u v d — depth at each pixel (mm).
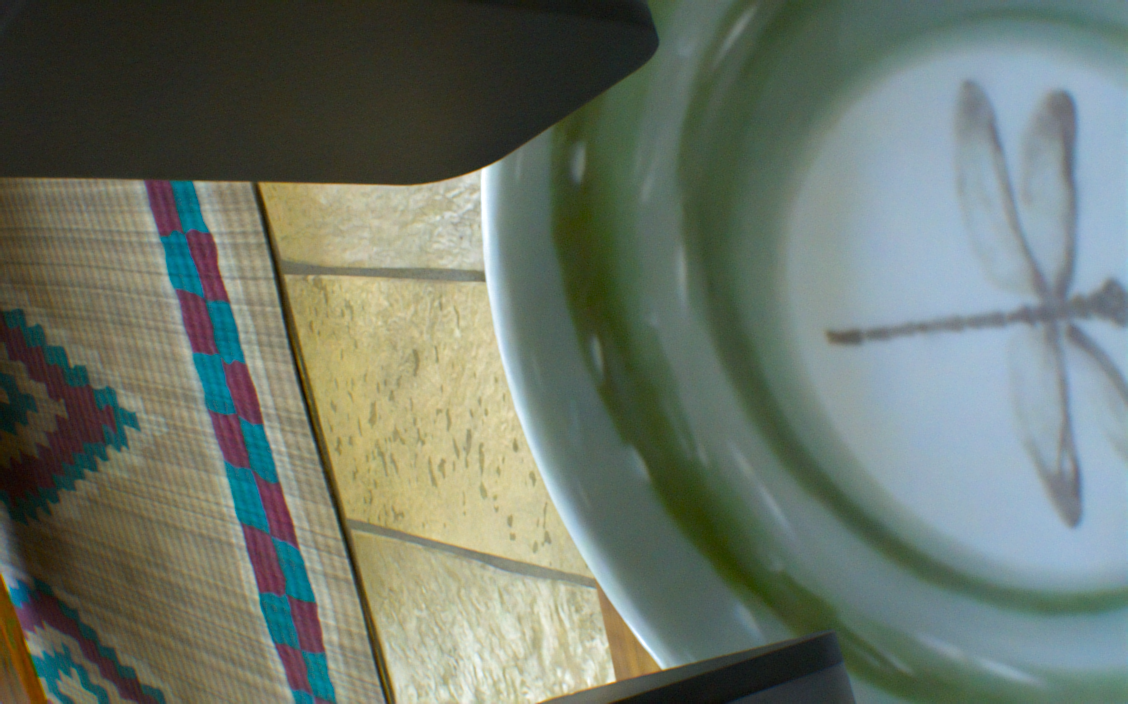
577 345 142
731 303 138
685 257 139
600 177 136
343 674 1366
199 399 1380
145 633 1679
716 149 132
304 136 81
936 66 116
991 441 124
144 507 1556
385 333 1140
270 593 1414
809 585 140
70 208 1438
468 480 1130
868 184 124
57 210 1462
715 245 137
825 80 123
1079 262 112
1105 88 106
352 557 1296
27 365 1655
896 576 135
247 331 1274
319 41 70
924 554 133
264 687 1502
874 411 132
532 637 1143
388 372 1155
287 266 1208
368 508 1246
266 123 78
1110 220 109
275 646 1448
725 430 142
